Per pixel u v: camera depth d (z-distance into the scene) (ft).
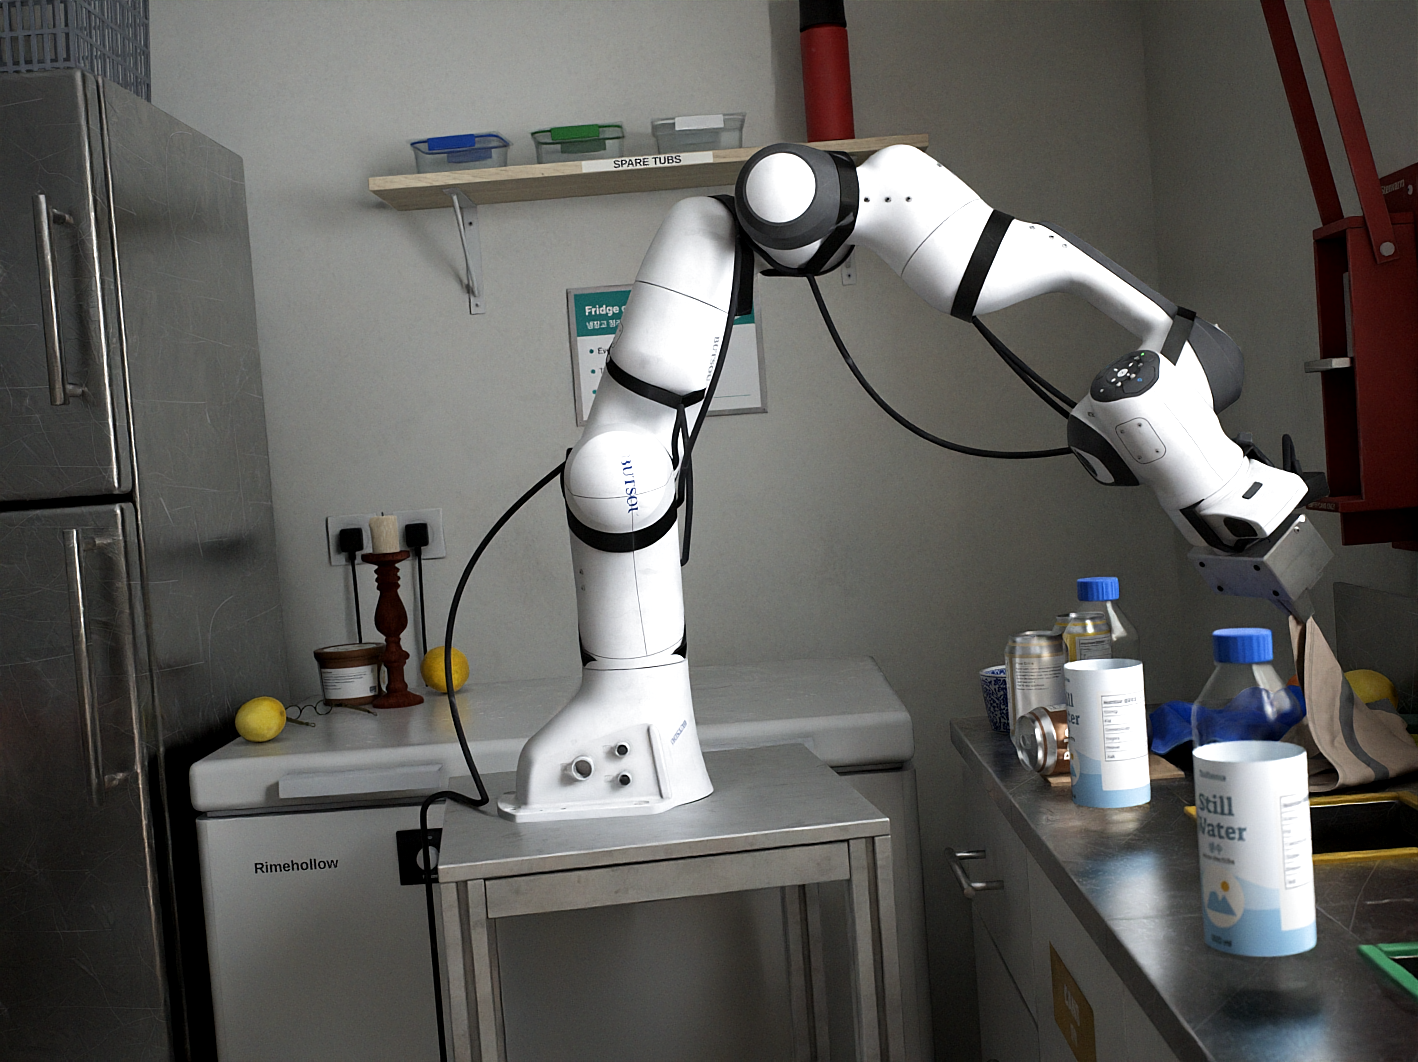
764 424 9.004
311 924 6.825
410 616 9.093
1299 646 5.126
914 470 8.999
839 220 5.214
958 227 5.192
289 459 9.066
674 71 8.925
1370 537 5.693
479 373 9.023
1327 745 4.893
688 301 5.387
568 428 9.027
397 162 8.978
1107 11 8.863
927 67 8.896
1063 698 5.585
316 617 9.104
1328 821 4.620
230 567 8.059
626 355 5.437
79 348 6.689
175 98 8.987
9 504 6.940
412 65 8.952
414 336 9.021
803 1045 6.332
